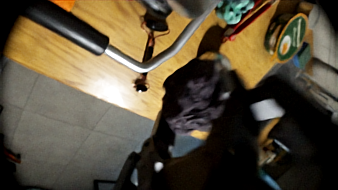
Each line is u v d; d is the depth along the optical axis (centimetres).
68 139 140.0
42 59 22.1
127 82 31.3
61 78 25.2
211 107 12.0
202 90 11.0
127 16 24.1
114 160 187.8
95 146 160.3
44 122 119.3
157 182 7.9
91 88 28.7
